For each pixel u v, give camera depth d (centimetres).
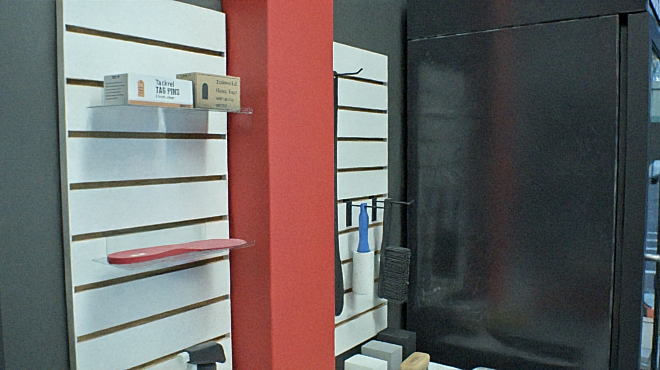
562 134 132.7
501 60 140.5
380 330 151.9
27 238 75.4
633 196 124.1
